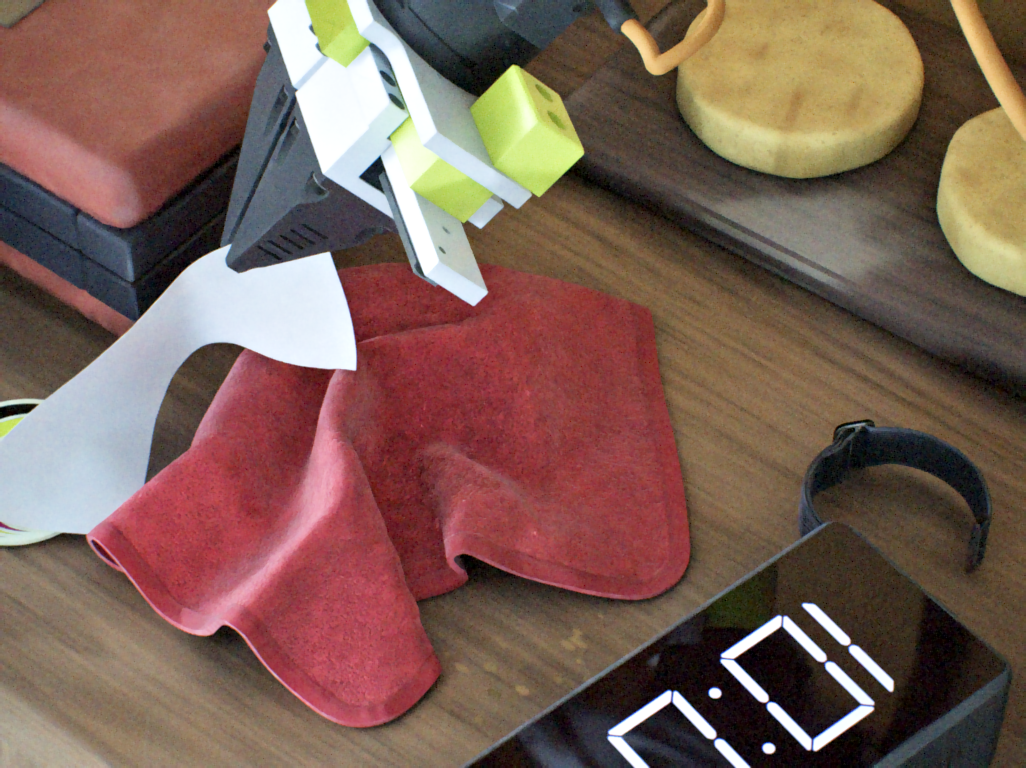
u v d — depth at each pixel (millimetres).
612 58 1114
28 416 960
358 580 939
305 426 1000
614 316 1032
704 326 1043
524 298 1015
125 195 961
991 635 953
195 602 952
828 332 1042
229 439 971
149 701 931
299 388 1003
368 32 882
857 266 1042
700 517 984
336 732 924
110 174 961
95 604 956
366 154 884
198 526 960
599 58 1138
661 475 993
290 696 933
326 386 1011
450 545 951
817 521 959
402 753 919
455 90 891
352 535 936
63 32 1005
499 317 1003
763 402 1019
